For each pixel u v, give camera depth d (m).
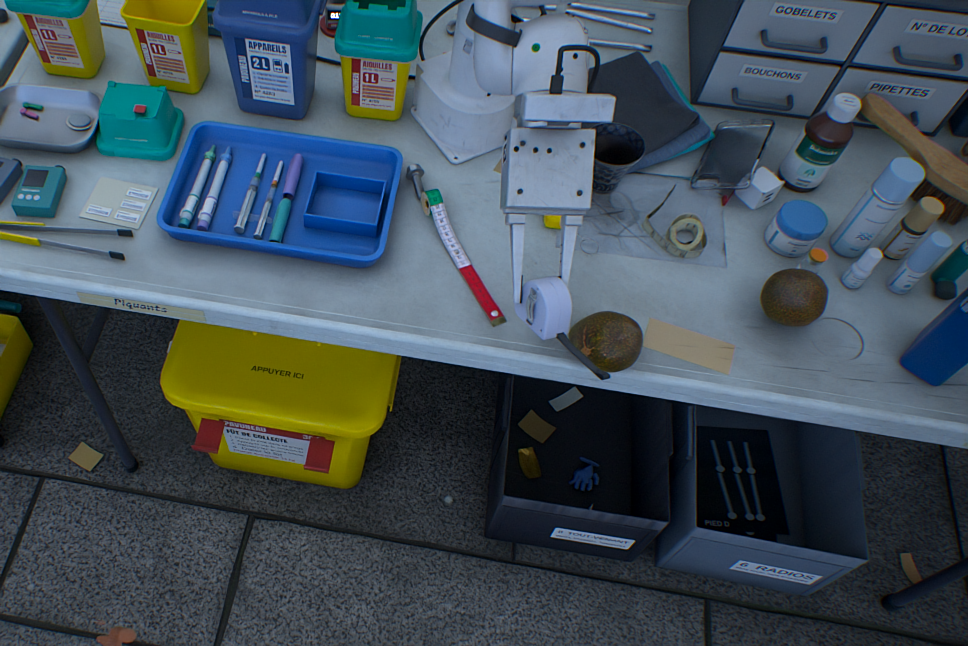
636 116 1.235
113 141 1.210
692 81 1.295
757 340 1.068
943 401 1.025
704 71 1.237
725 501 1.744
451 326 1.077
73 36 1.229
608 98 0.836
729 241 1.150
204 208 1.150
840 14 1.120
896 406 1.021
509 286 1.109
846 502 1.567
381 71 1.176
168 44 1.205
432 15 1.389
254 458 1.693
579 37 0.884
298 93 1.211
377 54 1.143
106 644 1.598
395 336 1.071
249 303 1.094
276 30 1.111
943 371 1.010
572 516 1.541
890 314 1.089
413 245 1.144
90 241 1.145
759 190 1.152
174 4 1.241
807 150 1.139
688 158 1.228
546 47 0.887
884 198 1.043
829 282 1.115
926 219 1.064
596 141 1.171
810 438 1.758
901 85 1.190
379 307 1.091
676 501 1.618
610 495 1.753
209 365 1.502
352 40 1.141
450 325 1.078
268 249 1.119
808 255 1.085
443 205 1.145
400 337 1.070
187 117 1.266
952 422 1.010
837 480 1.615
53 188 1.163
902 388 1.034
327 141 1.198
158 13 1.260
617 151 1.178
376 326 1.076
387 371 1.492
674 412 1.735
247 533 1.717
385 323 1.079
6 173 1.177
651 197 1.189
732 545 1.515
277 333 1.112
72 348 1.362
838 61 1.181
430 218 1.168
